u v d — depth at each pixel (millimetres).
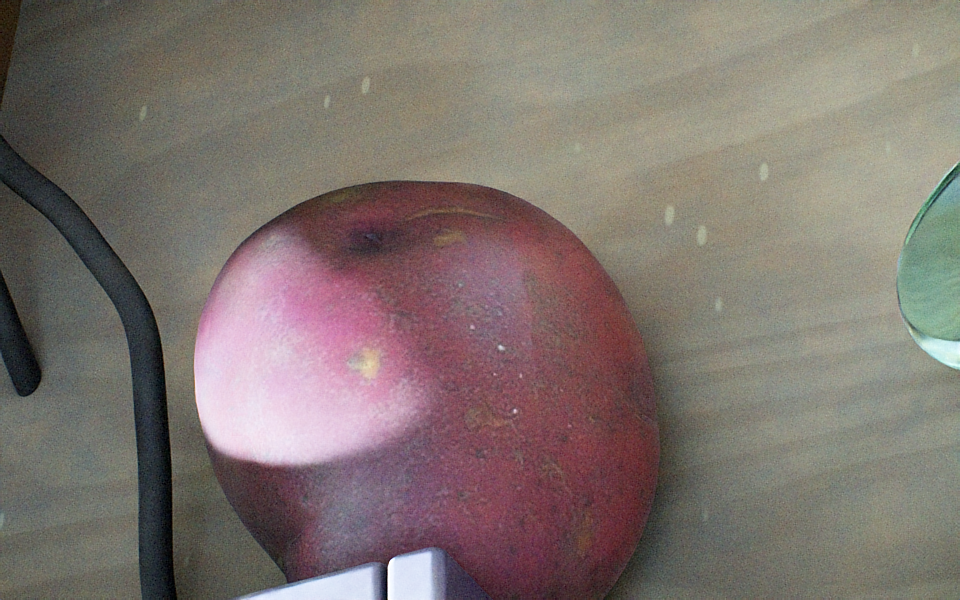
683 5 501
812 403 436
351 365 392
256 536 408
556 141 496
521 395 391
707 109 483
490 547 385
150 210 535
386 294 396
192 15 564
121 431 503
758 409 441
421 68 523
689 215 471
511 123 504
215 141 538
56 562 492
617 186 483
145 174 542
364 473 387
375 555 386
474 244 403
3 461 513
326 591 357
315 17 546
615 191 482
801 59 480
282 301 401
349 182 514
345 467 388
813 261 453
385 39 533
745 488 433
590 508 395
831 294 447
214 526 480
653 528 436
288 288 401
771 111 476
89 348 520
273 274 405
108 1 579
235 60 549
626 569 434
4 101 575
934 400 426
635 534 408
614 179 484
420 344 391
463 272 399
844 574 416
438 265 399
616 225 477
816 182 462
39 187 496
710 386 448
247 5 558
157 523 463
